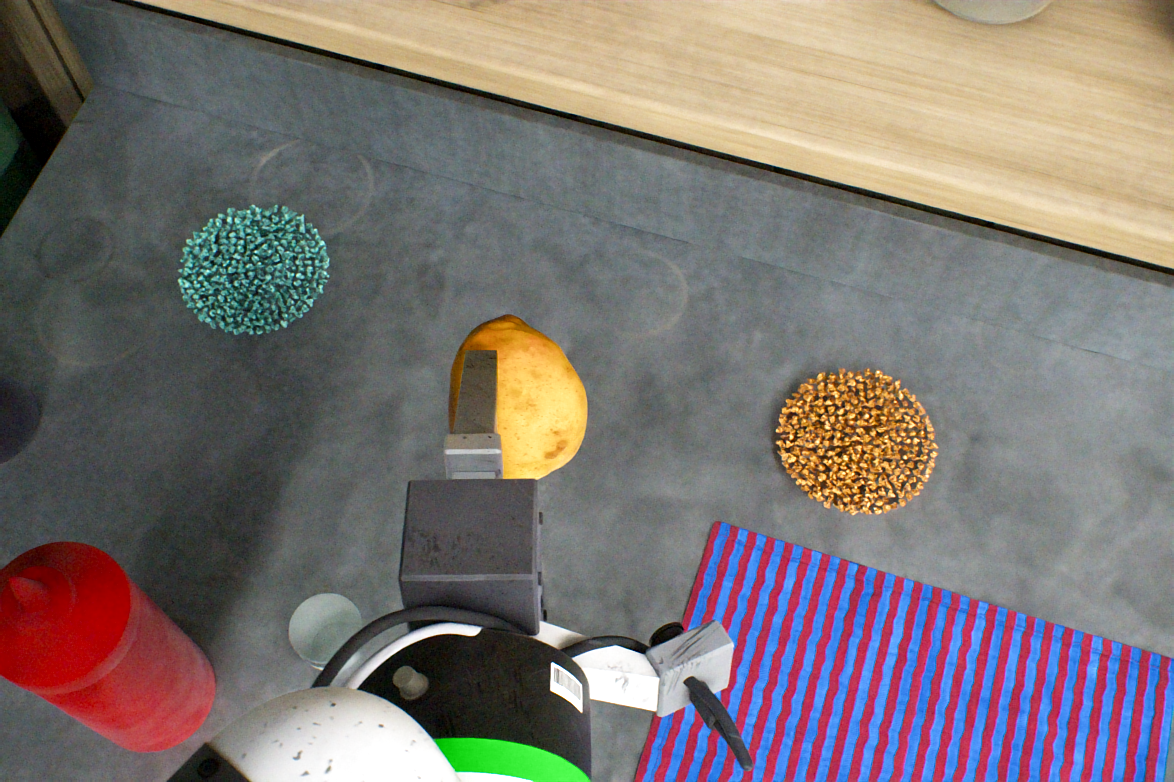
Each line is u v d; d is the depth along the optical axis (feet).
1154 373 3.141
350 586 2.917
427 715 1.666
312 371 3.149
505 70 1.766
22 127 4.041
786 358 3.161
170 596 2.908
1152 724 2.778
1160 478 3.024
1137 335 3.050
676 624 1.916
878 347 3.174
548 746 1.675
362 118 3.267
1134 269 2.885
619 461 3.046
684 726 2.778
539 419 2.140
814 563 2.934
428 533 1.836
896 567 2.933
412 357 3.165
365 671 1.566
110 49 3.350
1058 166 1.690
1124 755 2.751
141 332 3.196
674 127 1.758
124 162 3.414
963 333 3.190
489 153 3.227
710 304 3.226
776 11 1.803
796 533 2.968
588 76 1.755
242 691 2.816
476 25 1.793
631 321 3.206
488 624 1.751
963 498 3.004
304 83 3.211
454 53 1.774
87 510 2.996
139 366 3.156
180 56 3.278
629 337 3.187
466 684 1.690
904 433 3.052
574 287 3.248
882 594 2.903
